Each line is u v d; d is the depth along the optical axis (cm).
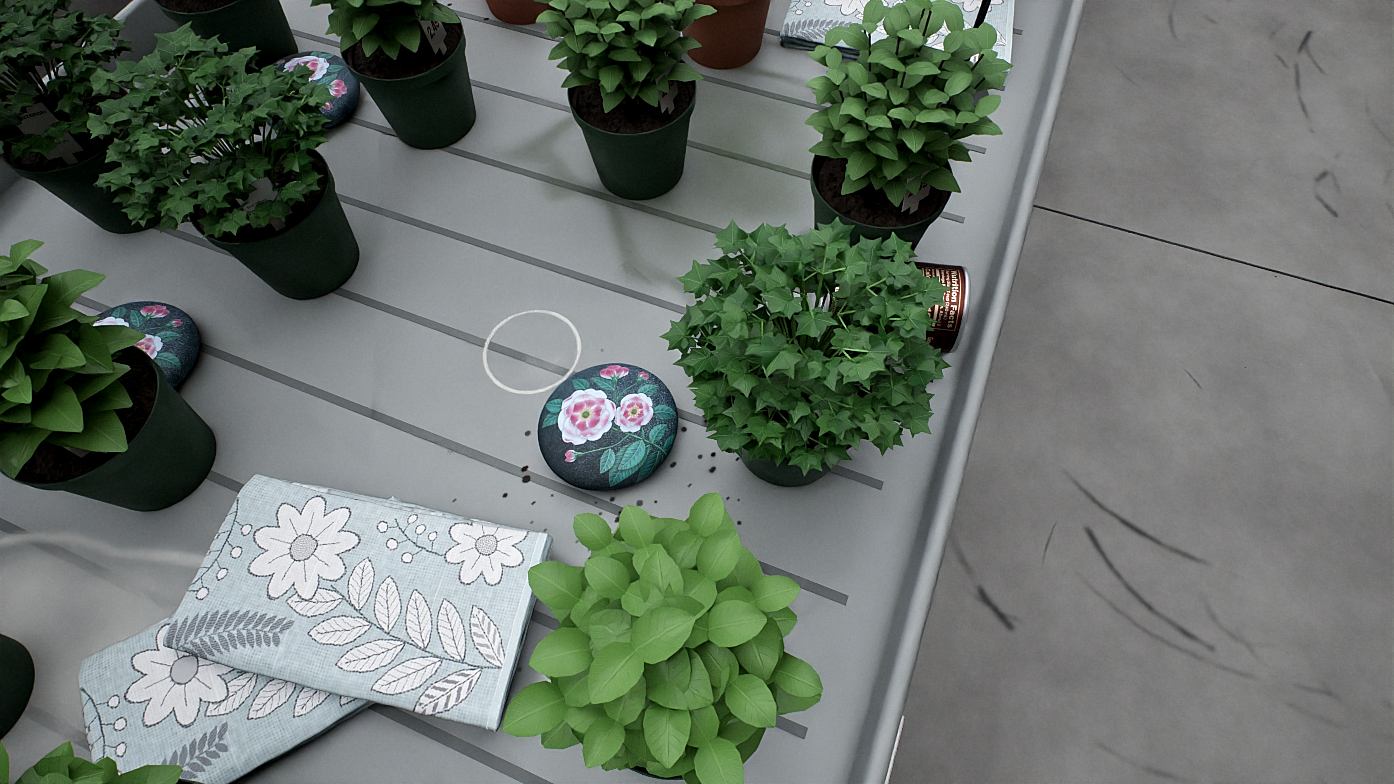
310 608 54.5
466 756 53.3
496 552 56.0
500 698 51.2
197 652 53.5
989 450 142.6
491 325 70.3
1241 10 199.5
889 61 51.5
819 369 44.1
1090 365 150.7
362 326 70.6
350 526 57.3
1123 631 126.7
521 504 62.0
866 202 63.6
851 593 58.0
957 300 61.7
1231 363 150.1
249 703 53.5
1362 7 198.9
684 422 65.2
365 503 58.3
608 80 61.4
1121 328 154.5
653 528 36.5
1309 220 166.4
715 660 35.1
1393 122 179.4
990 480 139.8
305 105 61.1
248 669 52.9
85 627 58.2
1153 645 125.6
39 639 57.8
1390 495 136.6
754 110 82.7
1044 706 121.6
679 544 37.4
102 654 55.5
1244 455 140.9
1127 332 154.0
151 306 68.9
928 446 63.6
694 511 38.2
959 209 75.5
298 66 62.0
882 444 47.9
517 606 54.1
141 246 75.8
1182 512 136.1
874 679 54.8
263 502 58.3
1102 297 158.2
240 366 68.8
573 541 60.4
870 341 44.8
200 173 57.8
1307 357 150.3
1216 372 149.2
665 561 35.4
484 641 53.1
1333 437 142.2
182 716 53.2
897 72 55.4
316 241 66.4
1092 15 200.0
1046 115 73.7
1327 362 149.7
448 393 67.1
